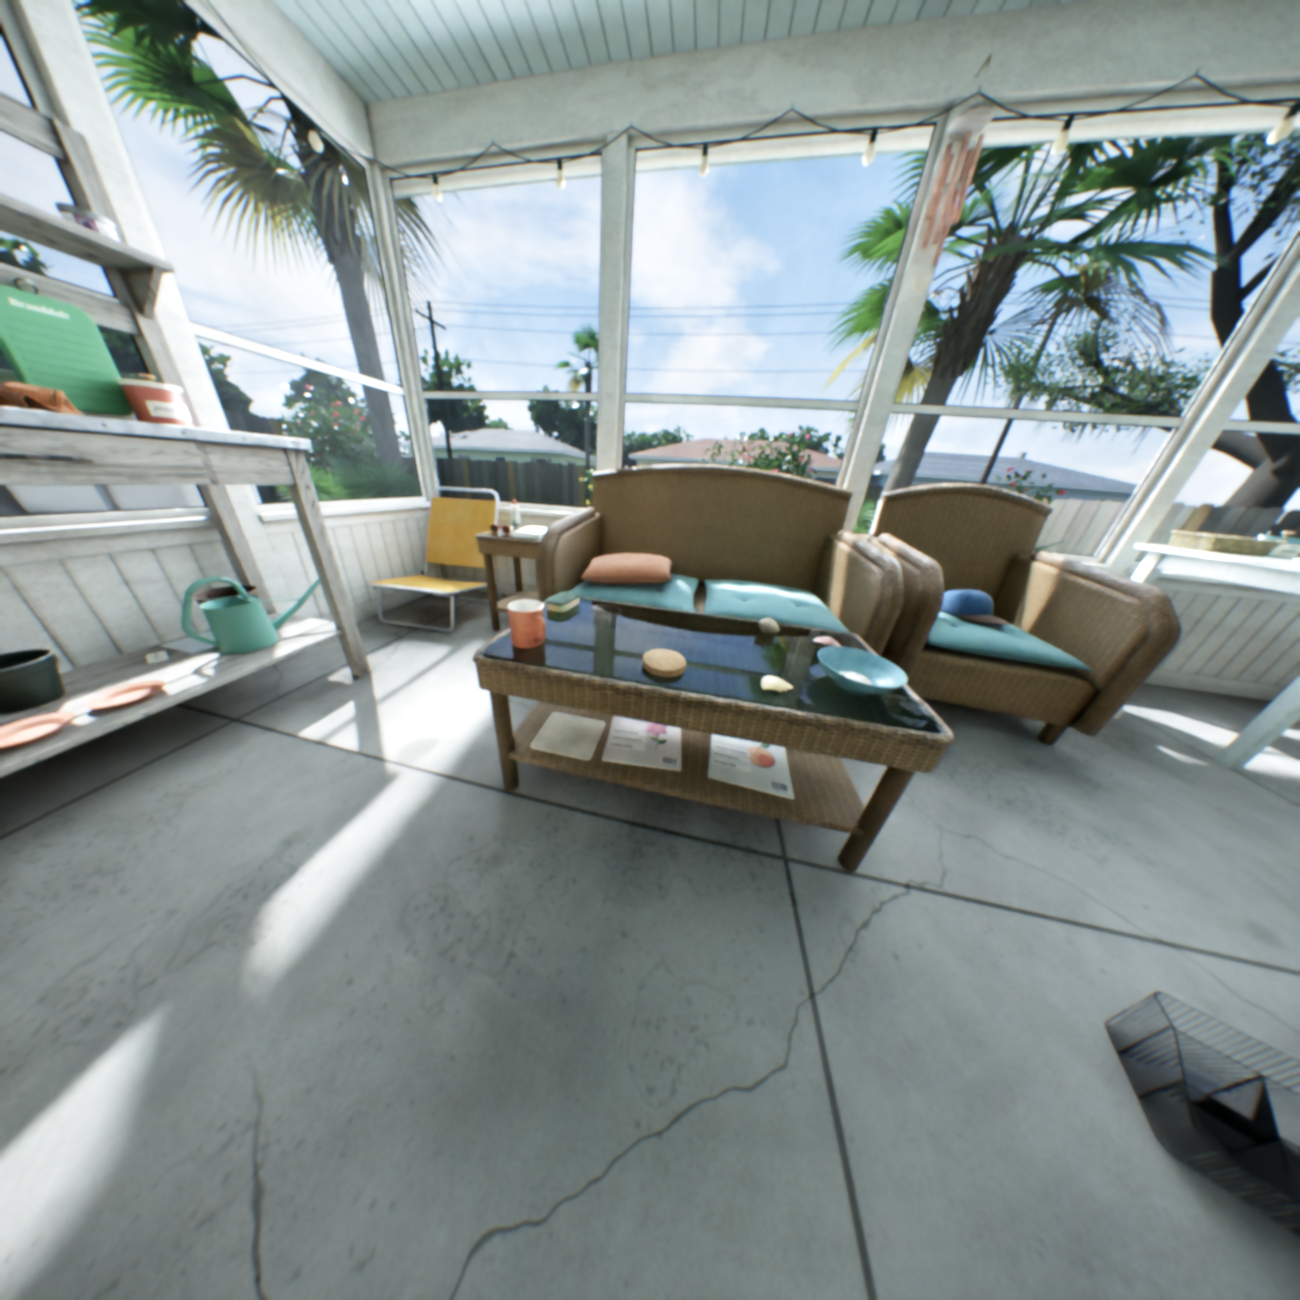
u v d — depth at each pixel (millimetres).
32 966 523
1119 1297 345
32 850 677
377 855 728
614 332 1608
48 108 796
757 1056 497
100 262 856
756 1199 390
